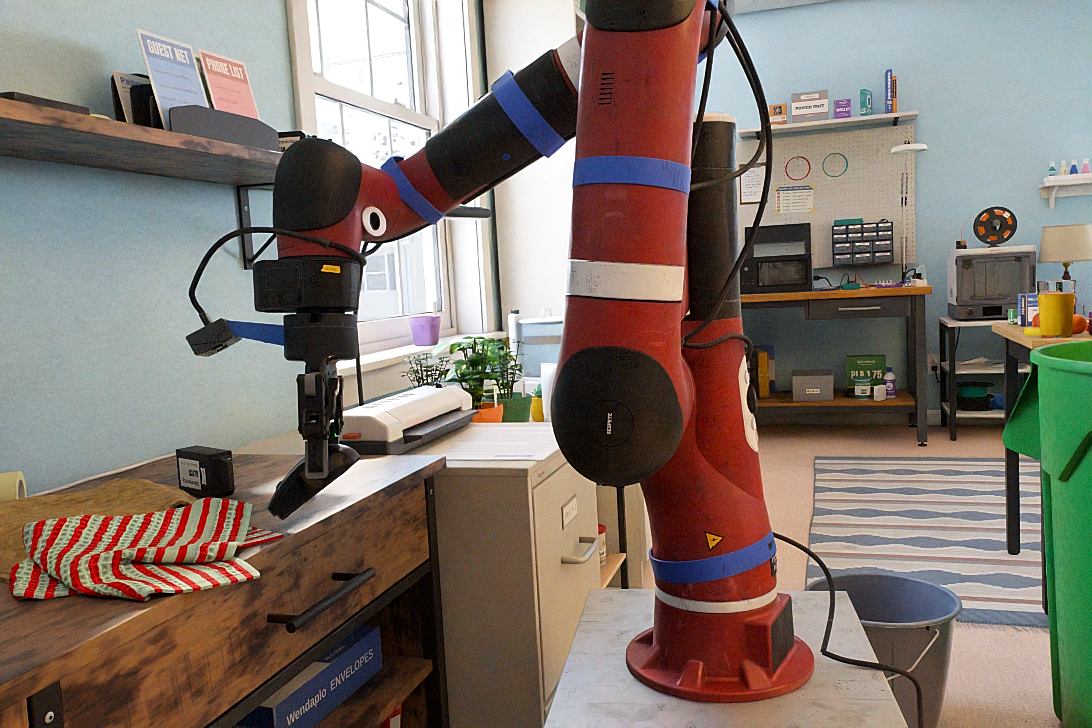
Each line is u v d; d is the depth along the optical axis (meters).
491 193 2.893
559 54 0.972
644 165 0.773
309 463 0.912
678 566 0.988
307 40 1.861
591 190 0.790
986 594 2.650
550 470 1.406
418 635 1.339
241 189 1.653
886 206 5.239
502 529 1.322
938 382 5.211
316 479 0.928
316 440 0.912
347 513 1.051
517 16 2.779
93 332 1.326
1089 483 1.687
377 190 0.994
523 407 2.021
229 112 1.384
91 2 1.343
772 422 5.567
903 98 5.177
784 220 5.412
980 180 5.105
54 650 0.673
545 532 1.367
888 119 5.113
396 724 1.333
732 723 0.905
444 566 1.357
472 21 2.732
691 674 0.974
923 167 5.183
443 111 2.749
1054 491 1.819
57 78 1.279
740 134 5.346
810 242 5.350
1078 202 4.977
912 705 1.840
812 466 4.400
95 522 0.886
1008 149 5.049
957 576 2.806
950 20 5.068
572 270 0.812
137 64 1.426
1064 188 4.973
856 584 2.085
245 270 1.669
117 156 1.235
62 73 1.288
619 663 1.055
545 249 2.830
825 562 2.992
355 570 1.110
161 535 0.901
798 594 1.241
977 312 4.771
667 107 0.774
